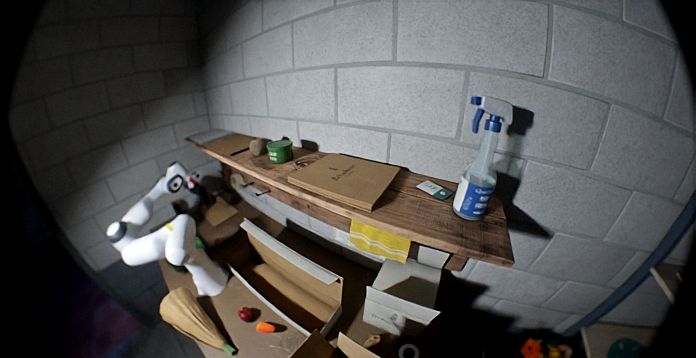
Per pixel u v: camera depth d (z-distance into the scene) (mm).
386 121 545
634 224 188
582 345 314
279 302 664
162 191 756
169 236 491
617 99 178
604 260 262
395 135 547
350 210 392
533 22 244
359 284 774
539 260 409
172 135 1020
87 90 440
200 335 415
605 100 201
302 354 301
